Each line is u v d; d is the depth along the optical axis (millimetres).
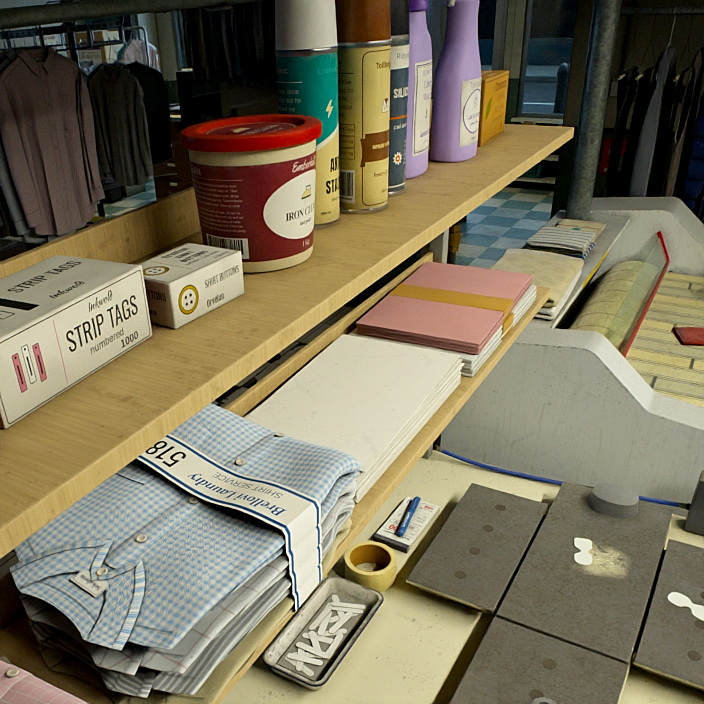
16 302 510
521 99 7287
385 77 777
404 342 1172
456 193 902
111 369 544
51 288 529
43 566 665
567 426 1639
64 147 3138
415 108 933
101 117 4783
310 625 1307
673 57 2478
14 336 466
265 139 619
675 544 1352
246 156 632
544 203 6786
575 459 1668
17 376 476
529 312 1310
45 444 459
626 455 1590
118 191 8079
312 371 1084
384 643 1276
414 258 4749
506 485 1636
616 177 3047
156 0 1504
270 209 661
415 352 1112
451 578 1329
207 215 686
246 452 784
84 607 626
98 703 652
